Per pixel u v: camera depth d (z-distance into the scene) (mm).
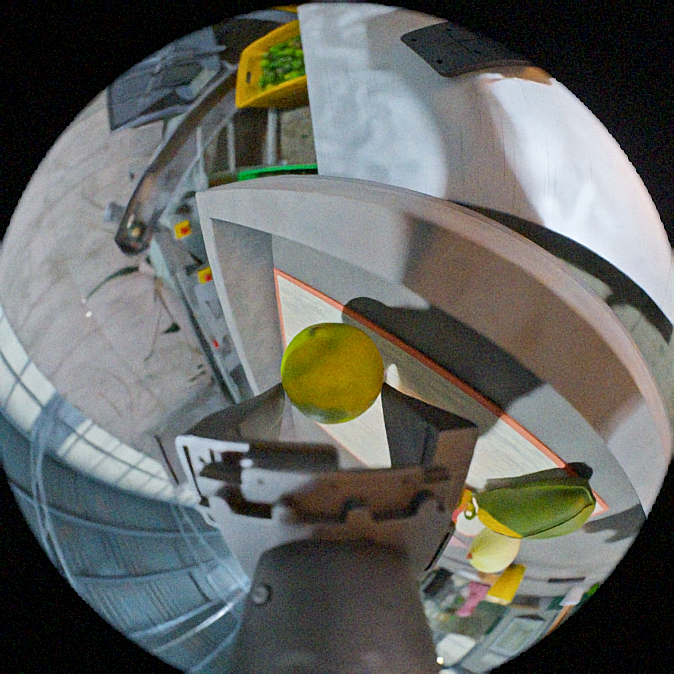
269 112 597
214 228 161
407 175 140
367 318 192
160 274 1821
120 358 1774
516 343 51
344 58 62
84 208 611
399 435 106
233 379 1663
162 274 1750
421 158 121
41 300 550
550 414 101
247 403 100
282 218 91
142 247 666
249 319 273
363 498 51
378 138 128
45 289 565
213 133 539
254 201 96
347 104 113
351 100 107
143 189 493
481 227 65
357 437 356
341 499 52
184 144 483
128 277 1455
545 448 109
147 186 499
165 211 650
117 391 1835
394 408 116
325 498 52
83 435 1495
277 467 52
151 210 594
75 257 794
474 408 152
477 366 136
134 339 1837
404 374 192
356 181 130
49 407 893
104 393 1682
